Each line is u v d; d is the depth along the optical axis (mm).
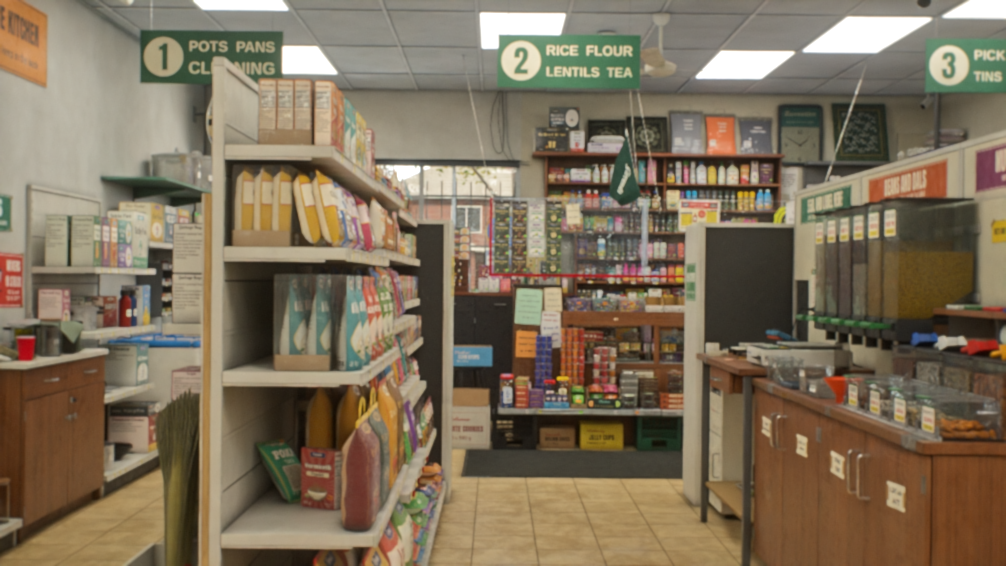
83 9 7801
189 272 3565
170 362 8243
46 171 7189
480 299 10838
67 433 6264
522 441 9050
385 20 8238
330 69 10144
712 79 10491
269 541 3171
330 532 3203
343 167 3459
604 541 5891
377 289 3977
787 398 4649
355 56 9571
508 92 11219
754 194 11064
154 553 3496
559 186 11218
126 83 8722
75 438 6384
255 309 3645
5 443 5694
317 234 3199
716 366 5838
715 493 6083
